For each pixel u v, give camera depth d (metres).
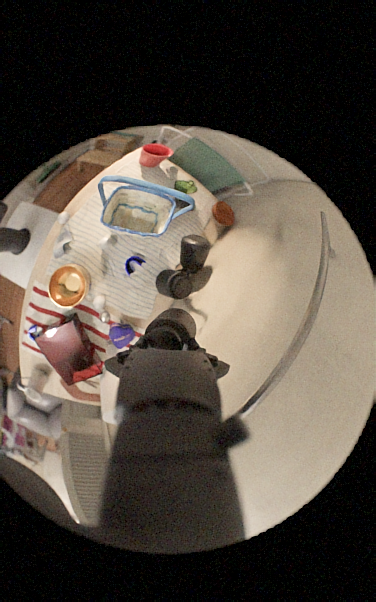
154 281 0.457
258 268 0.270
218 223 0.403
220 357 0.295
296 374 0.152
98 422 0.699
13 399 0.495
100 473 0.398
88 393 0.590
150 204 0.258
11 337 0.799
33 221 0.173
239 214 0.376
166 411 0.063
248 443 0.167
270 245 0.244
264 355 0.215
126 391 0.095
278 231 0.218
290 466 0.076
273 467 0.101
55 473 1.540
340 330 0.087
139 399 0.077
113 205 0.226
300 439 0.094
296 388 0.143
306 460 0.057
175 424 0.055
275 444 0.127
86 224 0.259
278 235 0.219
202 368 0.129
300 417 0.116
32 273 0.250
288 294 0.196
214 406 0.084
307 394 0.122
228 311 0.317
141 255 0.391
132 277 0.420
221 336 0.312
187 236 0.334
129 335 0.468
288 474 0.067
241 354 0.256
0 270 0.179
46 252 0.244
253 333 0.248
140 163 0.152
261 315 0.242
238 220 0.373
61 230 0.229
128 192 0.199
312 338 0.140
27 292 0.269
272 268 0.235
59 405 0.977
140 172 0.190
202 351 0.186
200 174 0.259
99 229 0.288
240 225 0.358
